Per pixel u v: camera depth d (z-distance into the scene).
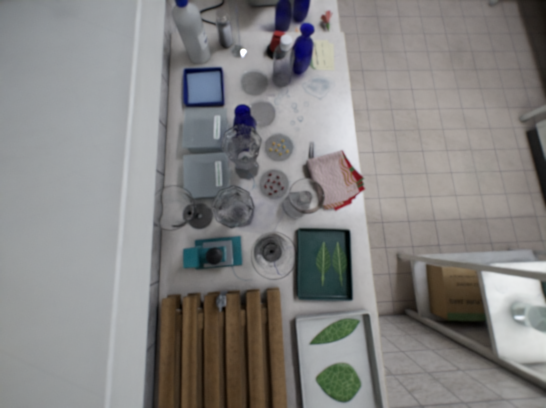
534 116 1.601
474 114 1.667
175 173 0.582
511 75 1.741
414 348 0.989
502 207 1.540
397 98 1.669
